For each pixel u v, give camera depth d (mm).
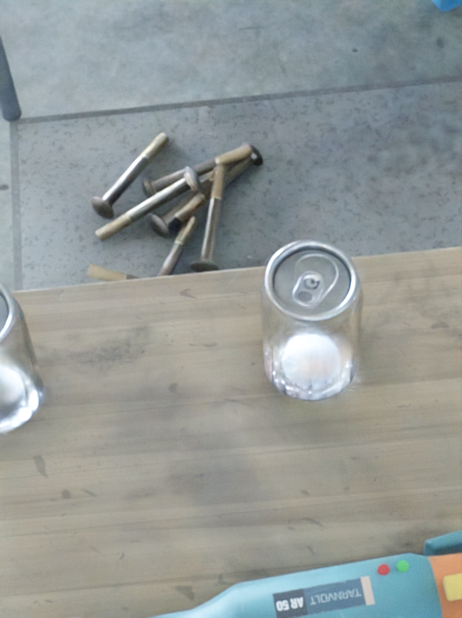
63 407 1124
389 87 2389
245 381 1129
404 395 1119
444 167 2311
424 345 1139
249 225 2273
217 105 2382
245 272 1175
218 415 1117
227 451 1102
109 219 2277
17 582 1060
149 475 1095
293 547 1065
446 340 1140
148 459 1102
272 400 1121
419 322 1148
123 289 1171
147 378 1133
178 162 2333
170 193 2253
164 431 1112
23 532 1078
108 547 1070
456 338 1141
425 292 1161
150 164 2333
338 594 984
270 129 2357
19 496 1091
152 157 2317
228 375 1132
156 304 1164
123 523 1078
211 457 1101
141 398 1126
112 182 2319
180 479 1093
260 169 2321
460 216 2268
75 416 1120
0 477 1099
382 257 1177
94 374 1137
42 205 2303
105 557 1067
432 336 1142
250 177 2315
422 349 1137
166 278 1175
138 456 1103
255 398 1122
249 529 1073
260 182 2310
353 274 1038
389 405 1116
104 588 1056
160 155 2340
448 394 1118
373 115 2363
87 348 1147
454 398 1117
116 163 2336
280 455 1100
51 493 1091
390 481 1087
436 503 1077
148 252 2256
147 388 1129
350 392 1122
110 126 2370
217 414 1117
